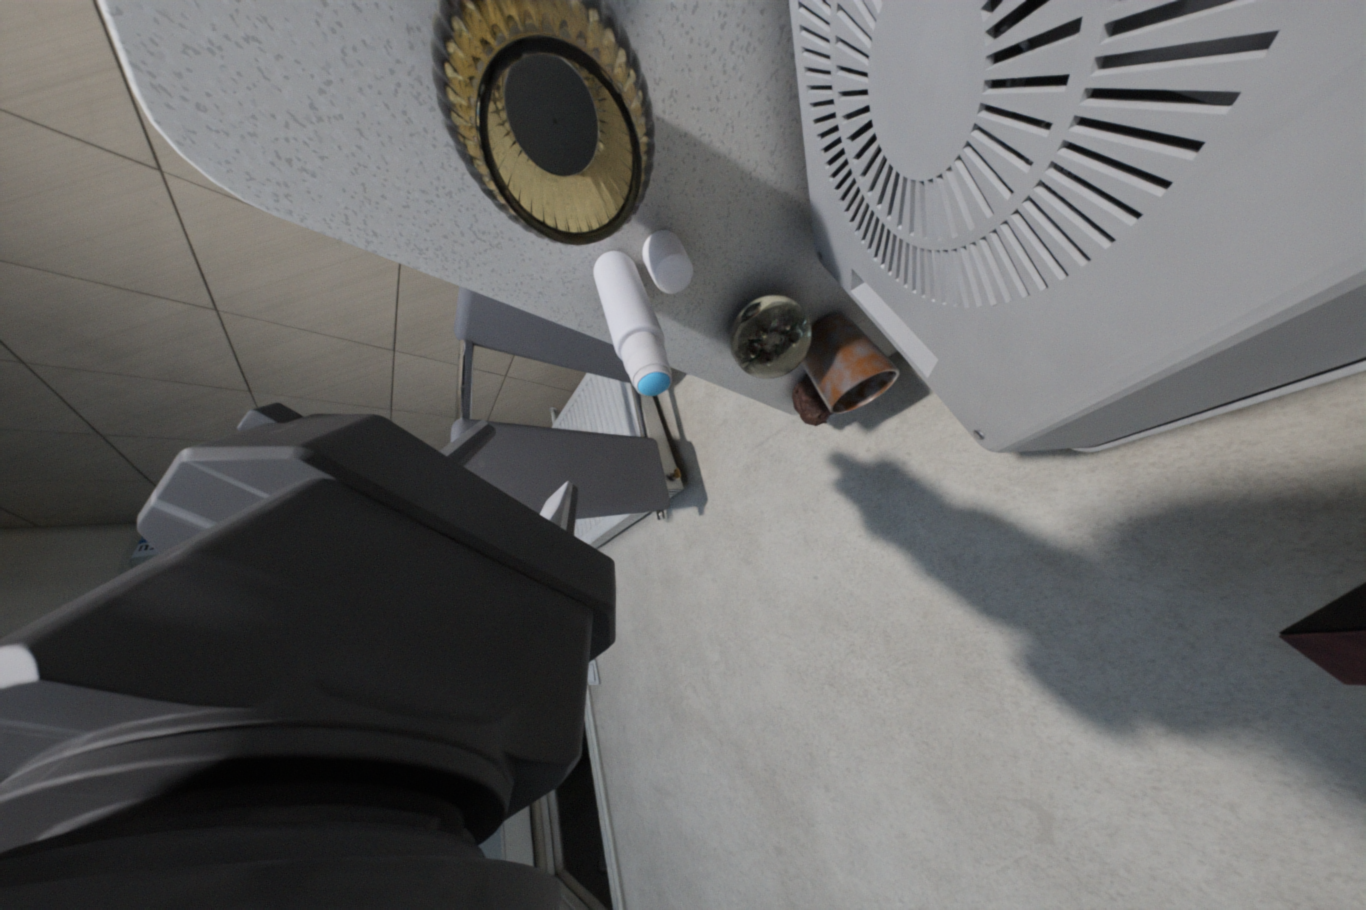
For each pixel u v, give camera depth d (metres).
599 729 1.009
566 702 0.067
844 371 0.300
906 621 0.438
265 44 0.096
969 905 0.357
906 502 0.452
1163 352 0.066
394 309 0.813
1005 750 0.352
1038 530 0.351
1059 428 0.109
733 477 0.695
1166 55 0.062
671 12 0.119
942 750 0.393
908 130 0.098
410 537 0.065
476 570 0.072
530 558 0.085
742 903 0.577
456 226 0.159
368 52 0.105
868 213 0.142
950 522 0.412
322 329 0.793
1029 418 0.114
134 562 1.108
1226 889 0.245
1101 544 0.316
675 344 0.295
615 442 0.576
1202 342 0.059
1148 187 0.056
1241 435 0.262
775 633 0.586
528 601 0.078
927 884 0.388
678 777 0.732
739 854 0.593
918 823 0.402
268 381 0.861
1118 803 0.290
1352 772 0.214
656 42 0.125
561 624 0.081
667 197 0.180
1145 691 0.287
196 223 0.553
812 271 0.268
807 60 0.123
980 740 0.368
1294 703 0.233
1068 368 0.089
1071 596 0.328
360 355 0.890
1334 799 0.218
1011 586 0.363
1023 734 0.343
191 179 0.507
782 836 0.535
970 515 0.398
